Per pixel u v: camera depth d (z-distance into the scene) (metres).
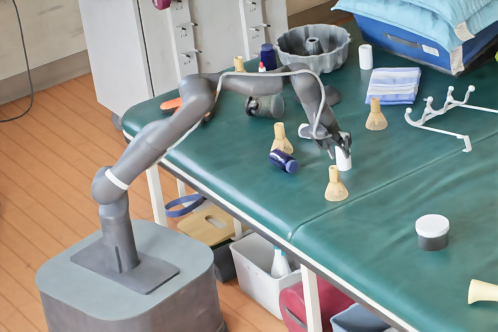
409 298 3.811
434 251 3.990
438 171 4.354
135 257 4.384
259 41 5.479
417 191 4.267
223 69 5.457
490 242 4.009
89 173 5.539
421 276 3.891
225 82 4.097
